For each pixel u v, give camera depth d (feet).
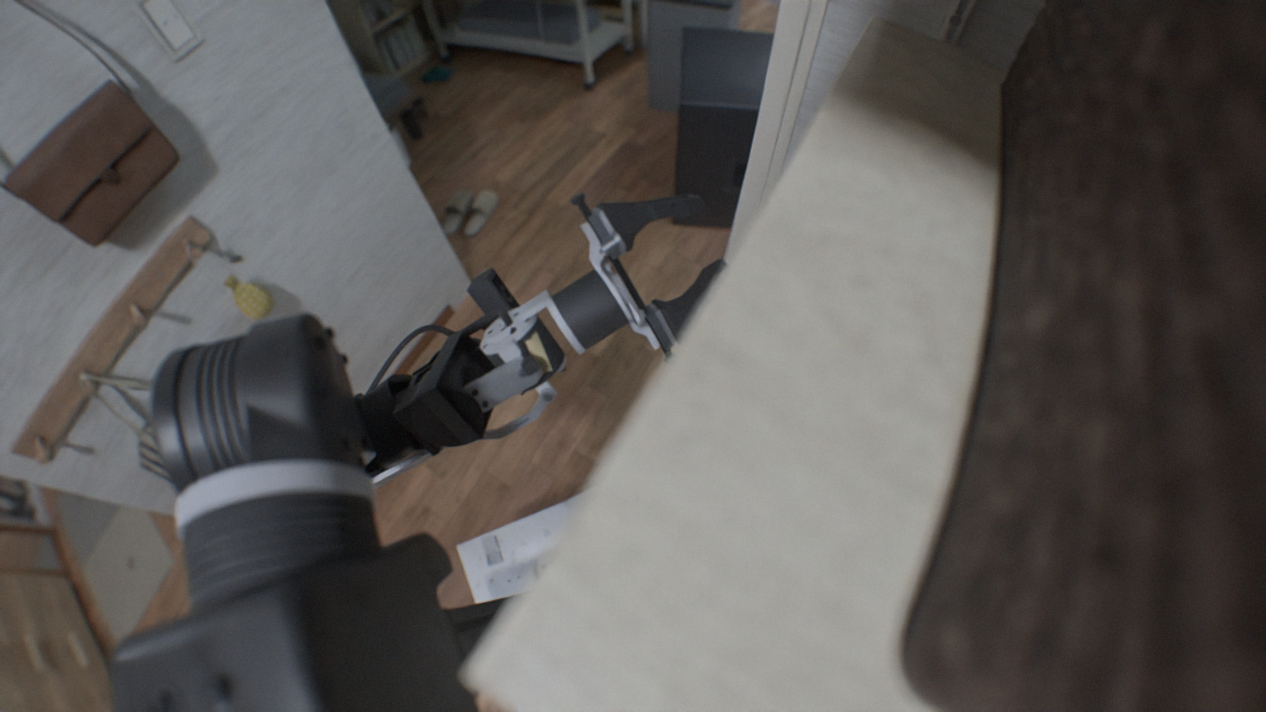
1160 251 0.174
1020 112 0.511
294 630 0.355
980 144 0.569
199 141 2.007
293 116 2.499
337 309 3.721
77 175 1.323
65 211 1.333
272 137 2.441
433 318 5.066
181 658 0.326
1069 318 0.259
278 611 0.359
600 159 6.434
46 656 2.624
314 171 2.876
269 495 0.503
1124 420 0.176
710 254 5.550
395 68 7.959
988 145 0.569
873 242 0.482
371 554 0.603
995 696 0.172
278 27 2.059
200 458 0.522
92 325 1.814
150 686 0.308
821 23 0.877
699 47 4.577
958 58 0.699
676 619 0.328
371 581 0.528
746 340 0.433
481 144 6.794
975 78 0.665
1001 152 0.560
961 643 0.224
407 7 7.320
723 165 4.747
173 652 0.328
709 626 0.324
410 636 0.548
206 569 0.436
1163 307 0.165
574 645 0.322
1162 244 0.173
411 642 0.542
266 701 0.316
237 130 2.196
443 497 4.376
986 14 0.653
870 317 0.438
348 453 0.678
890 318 0.437
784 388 0.409
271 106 2.319
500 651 0.320
